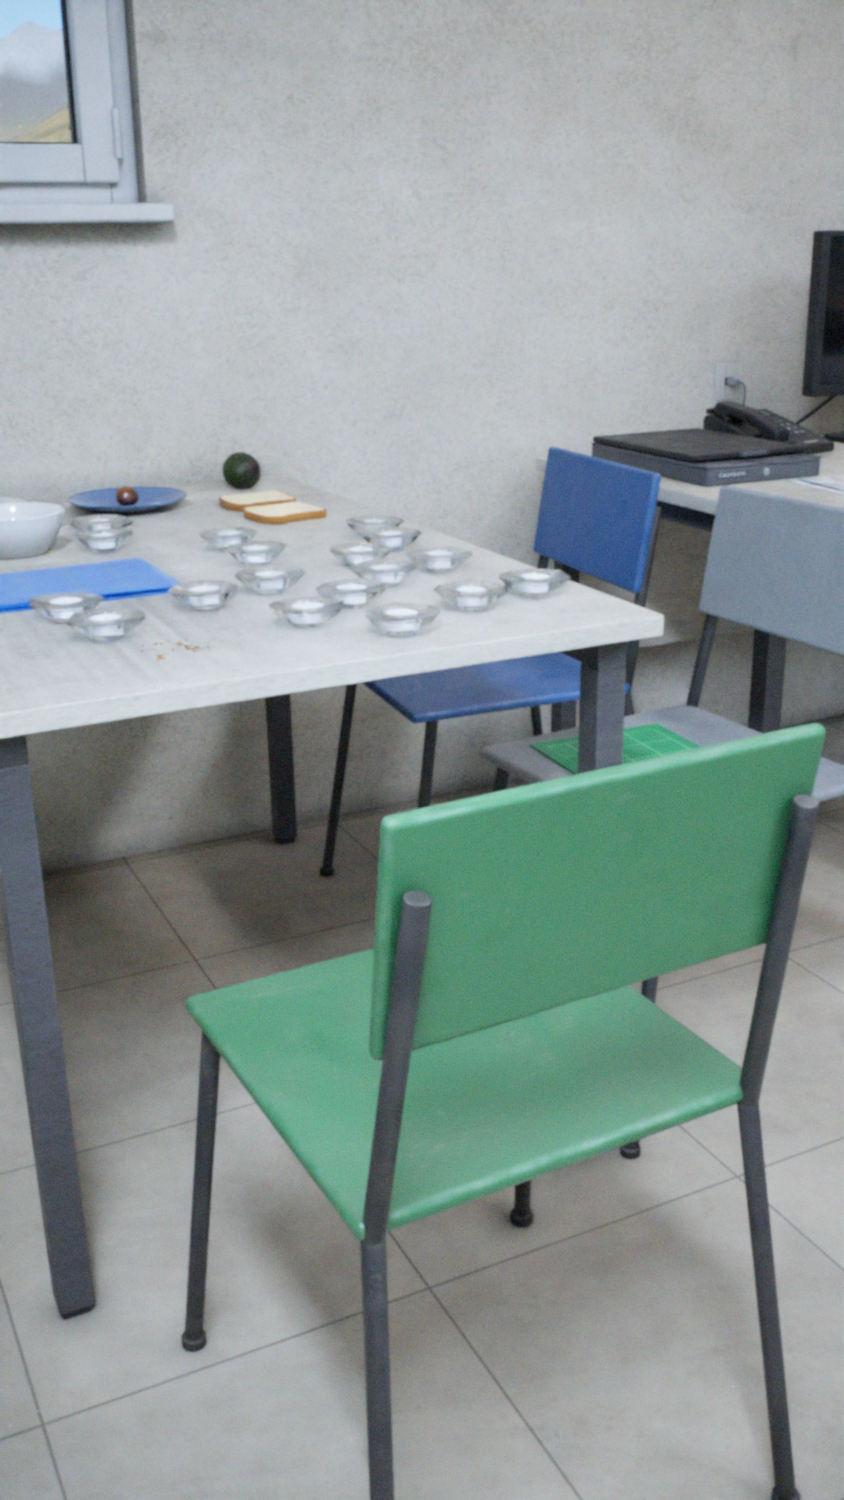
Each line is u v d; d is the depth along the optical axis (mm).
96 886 2658
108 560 1940
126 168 2446
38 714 1314
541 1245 1682
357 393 2714
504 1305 1587
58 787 2681
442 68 2595
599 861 999
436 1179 1096
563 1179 1802
